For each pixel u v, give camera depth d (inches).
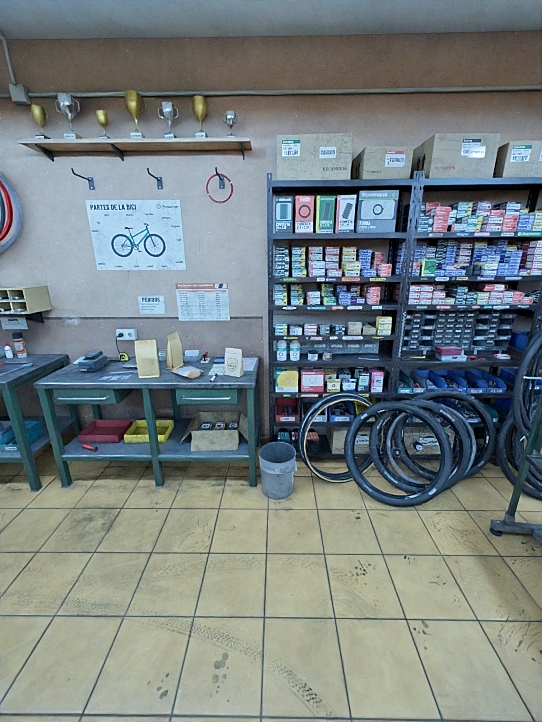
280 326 89.51
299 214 80.05
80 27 75.19
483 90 80.39
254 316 100.06
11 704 47.91
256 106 82.75
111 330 102.14
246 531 77.62
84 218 91.80
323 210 79.68
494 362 90.72
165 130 84.71
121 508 85.20
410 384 94.81
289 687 49.46
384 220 80.22
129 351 104.29
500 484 93.29
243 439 97.28
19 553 72.33
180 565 69.15
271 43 78.66
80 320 101.26
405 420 93.73
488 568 68.15
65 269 96.36
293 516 82.04
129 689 49.38
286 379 94.37
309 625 57.73
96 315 100.67
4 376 84.50
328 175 76.76
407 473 98.21
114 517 82.15
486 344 95.91
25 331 102.65
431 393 91.74
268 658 53.03
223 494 89.88
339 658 52.99
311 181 76.95
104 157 86.89
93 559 70.71
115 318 100.89
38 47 79.61
